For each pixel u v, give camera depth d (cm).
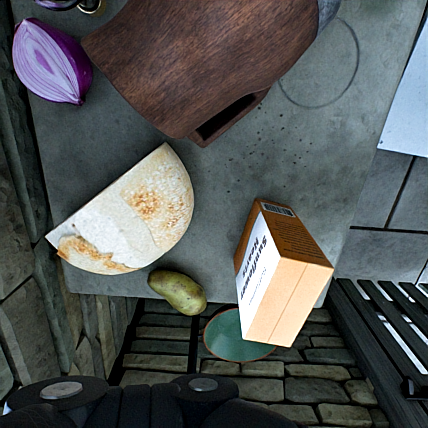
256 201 34.8
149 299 114.7
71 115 31.3
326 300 121.6
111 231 27.3
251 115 31.6
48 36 23.3
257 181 35.1
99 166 34.0
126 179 25.9
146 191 26.7
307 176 34.9
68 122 31.7
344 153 33.7
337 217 37.6
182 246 39.3
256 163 34.1
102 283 42.2
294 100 30.9
